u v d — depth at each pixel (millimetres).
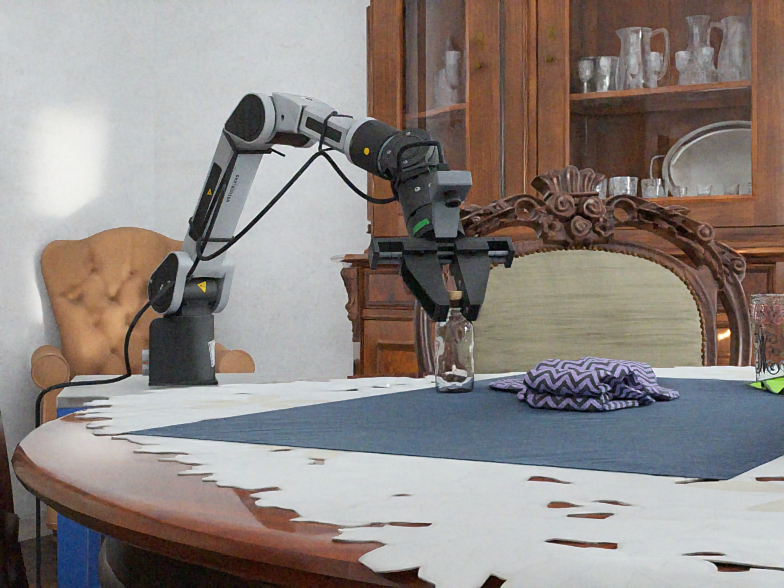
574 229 2082
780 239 3368
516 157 3758
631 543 568
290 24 4749
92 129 4804
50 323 4628
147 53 5056
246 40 4853
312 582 568
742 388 1349
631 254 2111
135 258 4549
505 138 3775
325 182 4677
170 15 5040
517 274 2058
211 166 1678
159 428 1001
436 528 602
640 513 638
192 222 1709
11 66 4472
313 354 4711
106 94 4865
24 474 827
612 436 942
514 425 1015
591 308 2055
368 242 4586
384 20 4182
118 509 683
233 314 4896
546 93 3721
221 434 961
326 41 4669
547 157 3721
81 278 4476
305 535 590
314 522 622
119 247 4533
